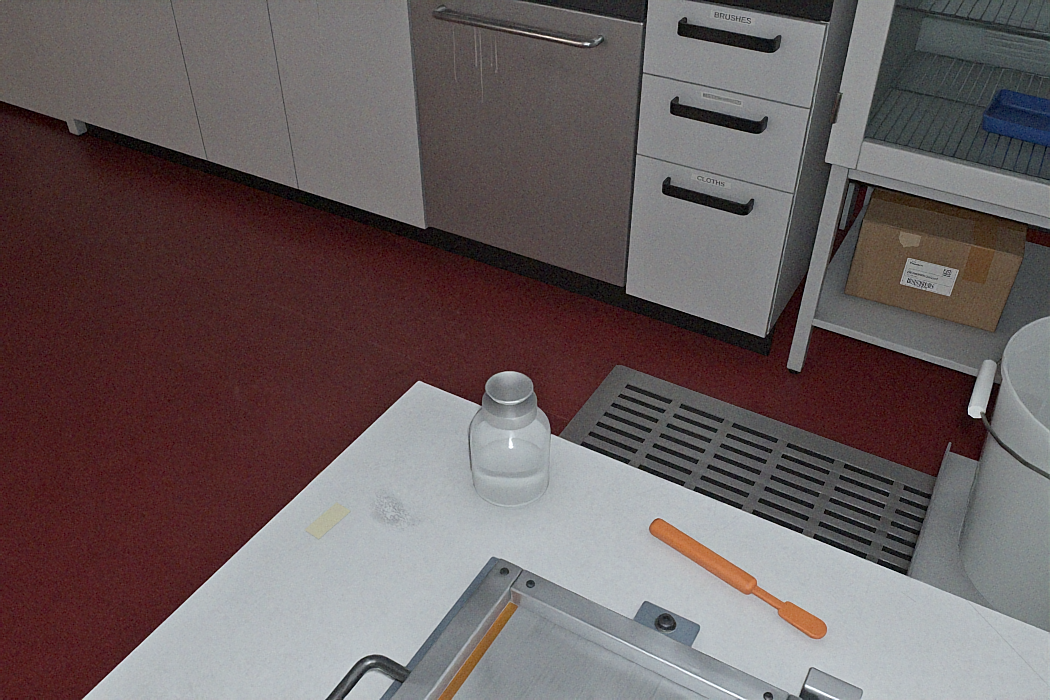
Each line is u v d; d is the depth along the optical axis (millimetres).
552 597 670
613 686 631
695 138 1885
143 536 1739
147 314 2317
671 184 1976
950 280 1955
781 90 1733
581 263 2233
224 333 2253
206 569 1678
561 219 2189
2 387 2087
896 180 1753
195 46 2523
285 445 1940
